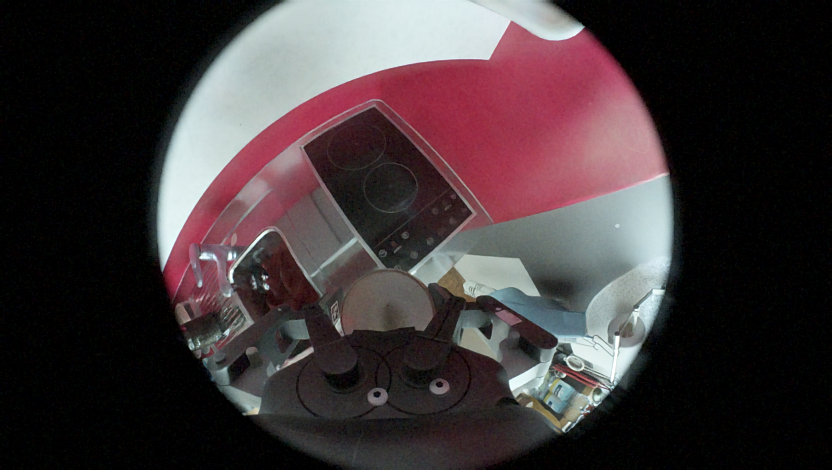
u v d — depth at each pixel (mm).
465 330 985
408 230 365
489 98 192
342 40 51
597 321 208
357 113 401
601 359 124
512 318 56
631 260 103
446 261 372
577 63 58
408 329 61
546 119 143
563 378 349
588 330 248
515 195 291
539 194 235
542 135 165
